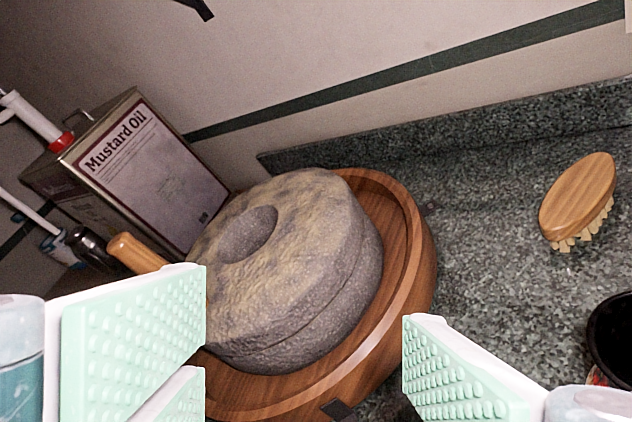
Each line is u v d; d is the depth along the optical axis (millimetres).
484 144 617
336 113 711
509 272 456
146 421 92
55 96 1082
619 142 496
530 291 428
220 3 625
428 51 549
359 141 724
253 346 446
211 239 571
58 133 739
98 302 68
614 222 430
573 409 62
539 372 371
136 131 814
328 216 472
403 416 409
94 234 1041
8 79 1114
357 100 668
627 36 441
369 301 493
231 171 1019
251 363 475
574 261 424
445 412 93
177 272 110
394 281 506
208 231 599
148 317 87
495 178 565
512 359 391
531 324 404
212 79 773
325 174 553
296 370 486
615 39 448
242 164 971
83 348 63
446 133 630
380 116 675
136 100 818
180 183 885
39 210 1307
